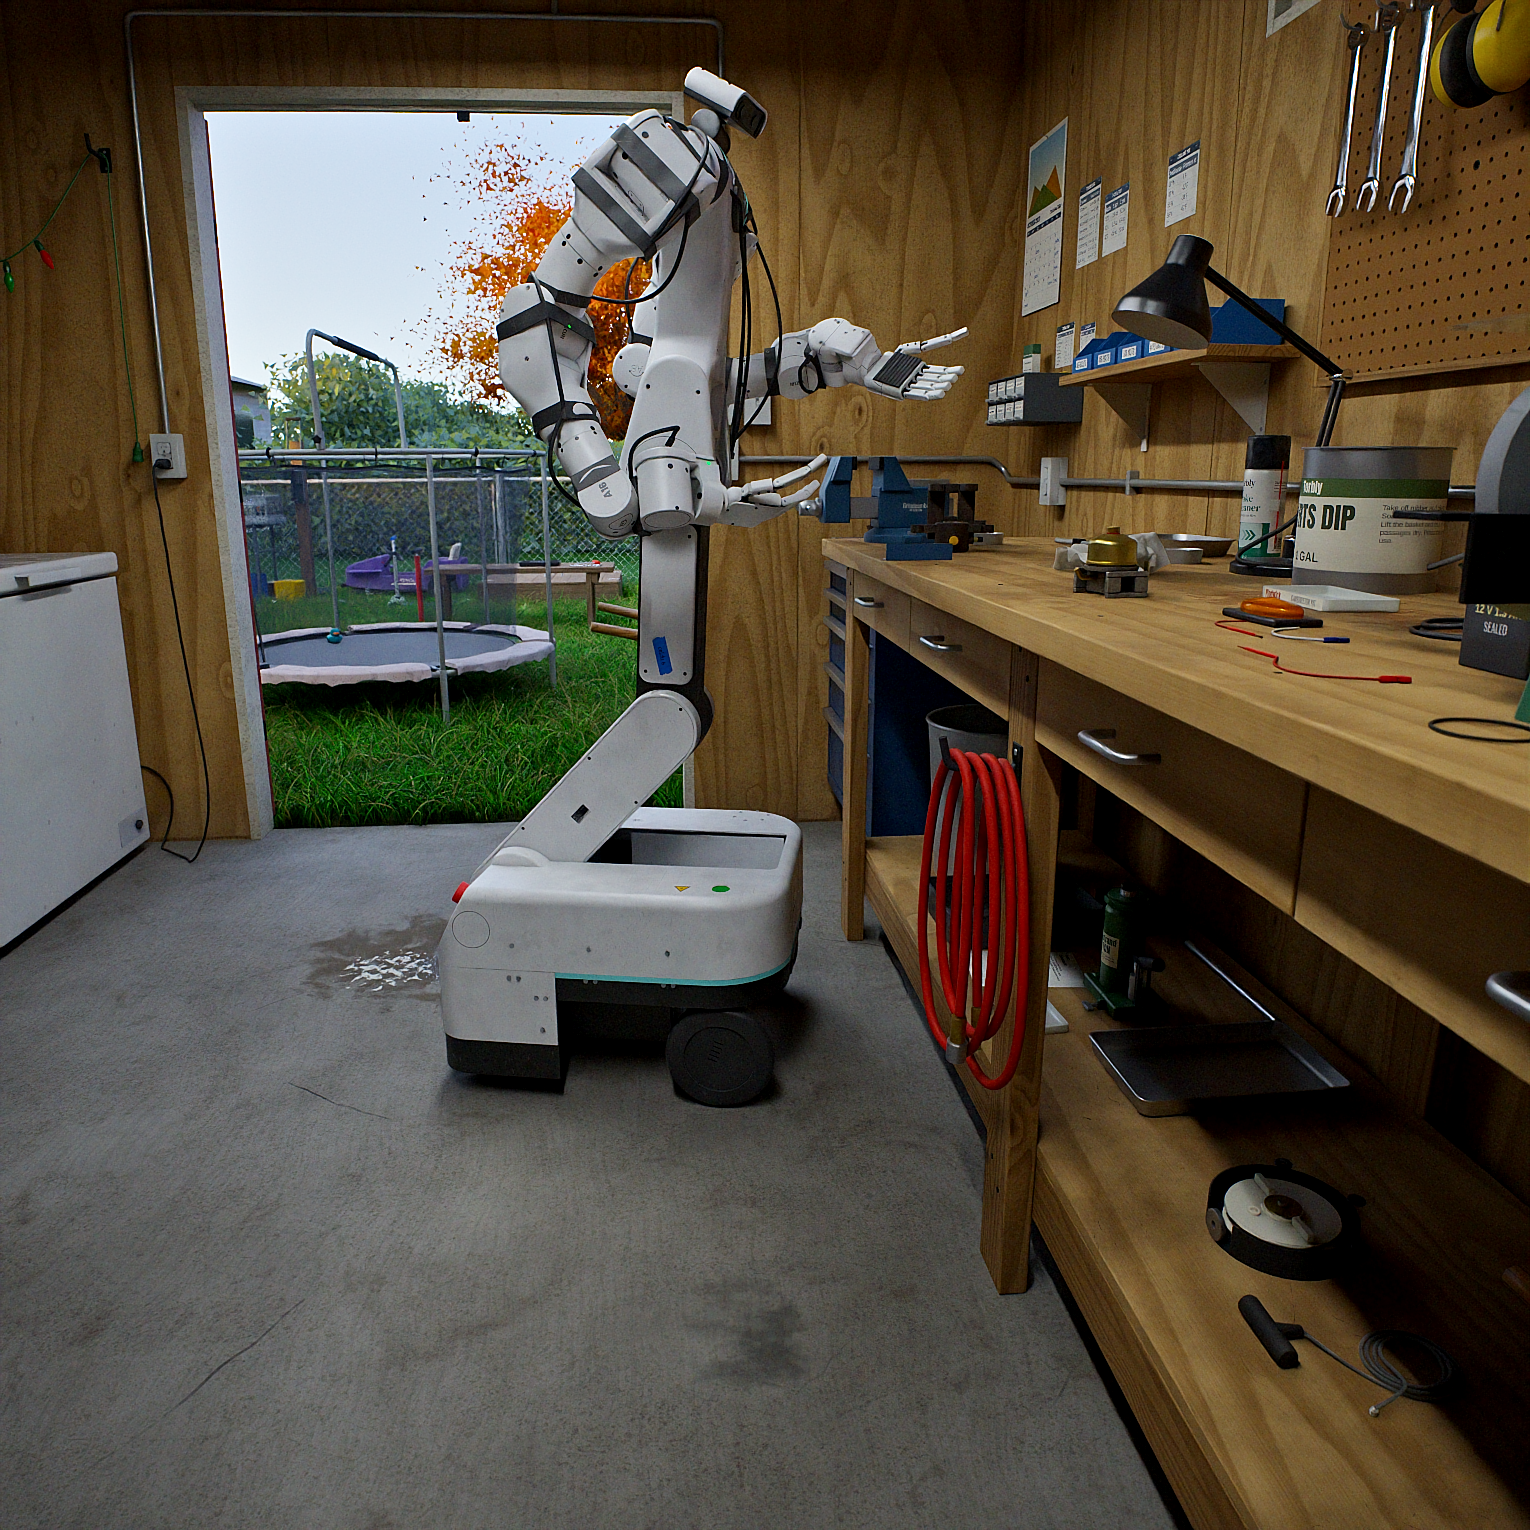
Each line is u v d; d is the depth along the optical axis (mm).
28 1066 2011
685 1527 1123
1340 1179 1323
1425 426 1478
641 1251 1537
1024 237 3031
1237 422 1962
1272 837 777
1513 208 1274
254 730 3256
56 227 2858
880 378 1962
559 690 4968
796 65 2936
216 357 3012
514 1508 1143
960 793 2232
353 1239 1558
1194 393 2114
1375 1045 1618
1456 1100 1449
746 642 3290
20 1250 1523
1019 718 1317
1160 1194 1302
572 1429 1243
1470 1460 932
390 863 3088
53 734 2664
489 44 2856
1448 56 1239
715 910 1791
